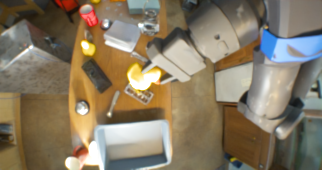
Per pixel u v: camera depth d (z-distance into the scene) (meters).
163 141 0.480
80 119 0.402
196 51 0.121
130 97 0.480
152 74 0.201
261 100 0.120
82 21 0.439
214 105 1.518
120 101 0.465
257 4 0.060
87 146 0.395
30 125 0.780
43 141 0.811
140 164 0.406
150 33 0.526
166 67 0.160
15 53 0.256
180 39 0.115
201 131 1.405
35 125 0.803
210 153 1.423
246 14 0.064
